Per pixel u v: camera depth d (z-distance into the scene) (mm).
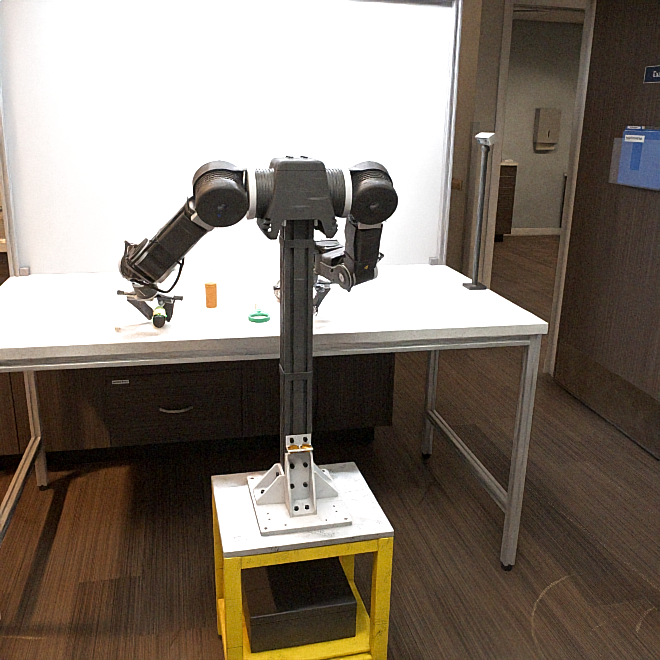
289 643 1560
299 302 1417
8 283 2166
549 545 2219
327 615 1563
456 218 4838
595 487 2580
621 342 3006
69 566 2066
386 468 2697
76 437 2562
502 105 4484
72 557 2109
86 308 1903
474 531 2290
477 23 4352
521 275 6156
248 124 2301
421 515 2379
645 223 2810
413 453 2823
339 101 2341
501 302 2054
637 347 2894
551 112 7861
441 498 2489
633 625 1863
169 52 2185
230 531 1449
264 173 1327
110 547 2164
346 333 1737
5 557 2099
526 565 2116
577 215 3324
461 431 3032
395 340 1771
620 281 2997
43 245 2276
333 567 1692
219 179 1294
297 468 1522
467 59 4528
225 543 1408
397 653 1755
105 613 1873
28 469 2208
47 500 2419
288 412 1483
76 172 2232
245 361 2620
